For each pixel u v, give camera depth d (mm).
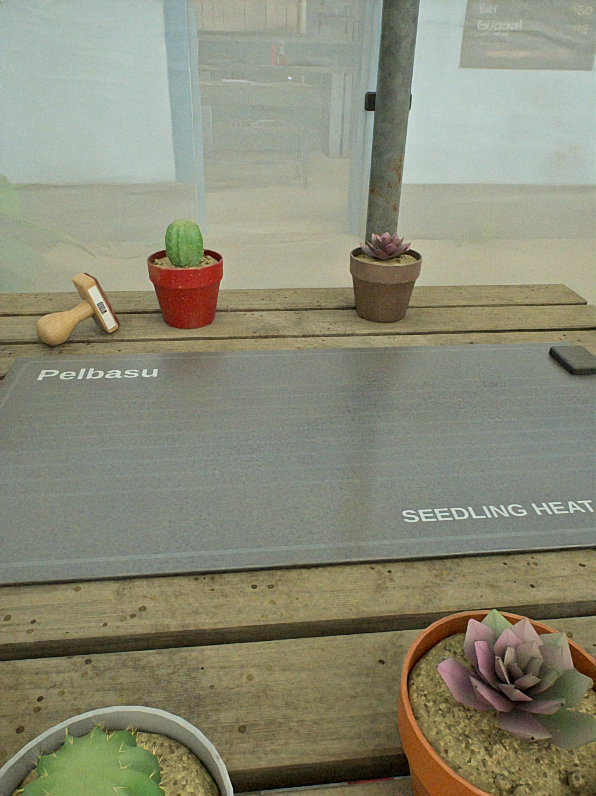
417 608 351
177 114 776
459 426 511
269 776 278
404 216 875
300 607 350
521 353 636
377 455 472
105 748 176
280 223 860
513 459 472
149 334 668
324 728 288
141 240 846
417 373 592
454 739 219
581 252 926
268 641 330
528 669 218
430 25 762
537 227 902
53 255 841
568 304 787
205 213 840
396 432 501
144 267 865
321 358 615
